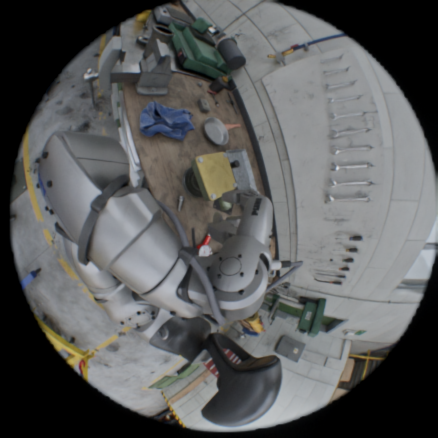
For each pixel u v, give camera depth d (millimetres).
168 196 349
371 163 259
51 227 291
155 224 64
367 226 387
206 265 90
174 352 103
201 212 446
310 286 933
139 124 247
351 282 562
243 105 588
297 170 607
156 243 59
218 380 60
